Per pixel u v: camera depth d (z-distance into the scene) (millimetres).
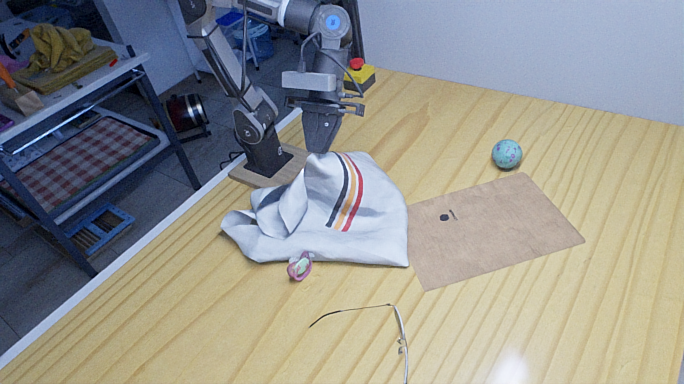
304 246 845
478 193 936
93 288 918
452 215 904
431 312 756
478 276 793
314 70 790
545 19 1017
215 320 812
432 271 814
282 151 1075
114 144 2165
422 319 750
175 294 870
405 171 1023
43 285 2057
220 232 974
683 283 724
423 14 1188
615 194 879
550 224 849
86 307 881
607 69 1007
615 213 846
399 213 888
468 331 722
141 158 2110
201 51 897
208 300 847
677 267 746
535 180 940
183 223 1013
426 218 909
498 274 790
